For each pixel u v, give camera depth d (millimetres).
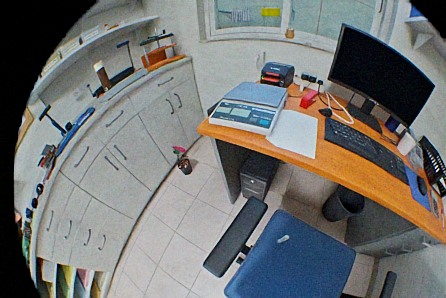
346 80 401
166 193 1082
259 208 345
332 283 398
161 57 625
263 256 460
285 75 464
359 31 174
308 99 432
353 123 449
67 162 224
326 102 523
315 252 471
